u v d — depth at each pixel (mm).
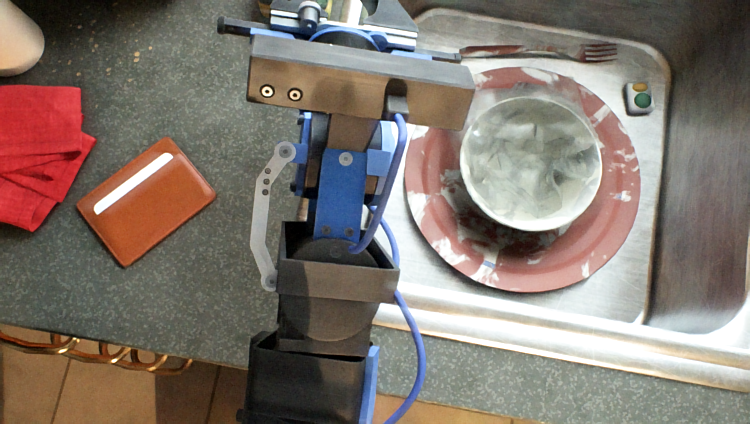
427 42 883
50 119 630
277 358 454
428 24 889
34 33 649
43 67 661
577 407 595
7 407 1467
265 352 455
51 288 612
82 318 606
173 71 662
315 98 397
